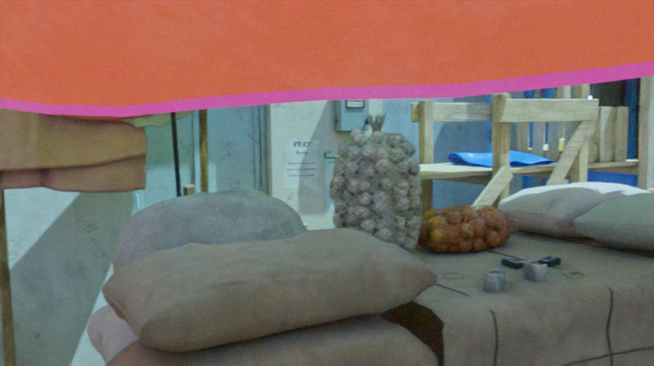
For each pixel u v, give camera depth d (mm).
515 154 2901
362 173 1852
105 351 1539
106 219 3994
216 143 4412
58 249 3876
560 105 2612
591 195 2245
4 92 794
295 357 1284
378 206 1855
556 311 1582
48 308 3876
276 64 584
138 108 692
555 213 2174
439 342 1568
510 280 1715
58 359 3927
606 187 2290
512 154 2910
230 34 573
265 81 606
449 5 482
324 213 4716
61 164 3224
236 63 598
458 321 1448
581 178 2734
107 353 1514
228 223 1638
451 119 3062
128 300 1219
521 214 2312
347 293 1339
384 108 4888
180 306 1151
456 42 508
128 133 3365
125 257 1592
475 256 2017
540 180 5126
